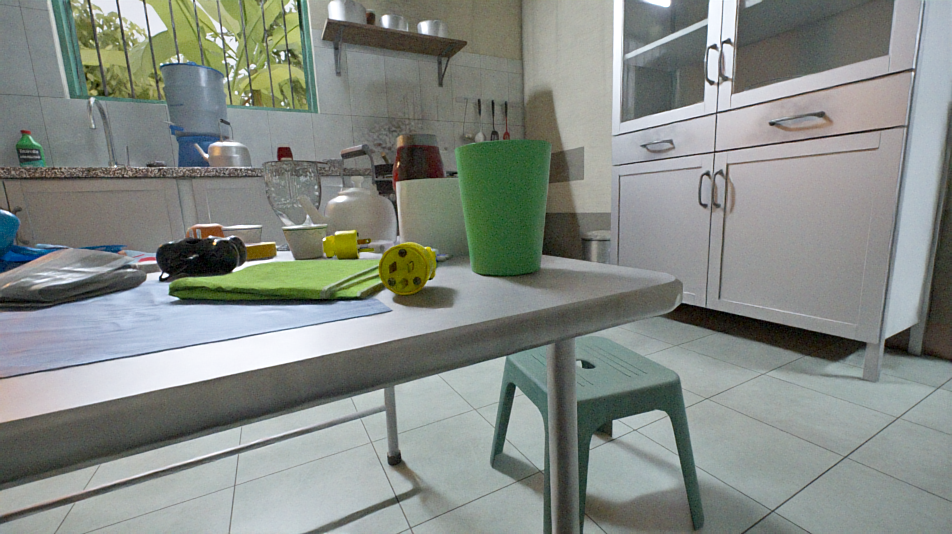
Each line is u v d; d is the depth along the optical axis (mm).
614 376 689
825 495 739
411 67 2681
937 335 1295
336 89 2479
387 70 2609
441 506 755
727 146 1424
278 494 807
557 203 2907
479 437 972
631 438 940
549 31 2778
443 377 1319
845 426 949
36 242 1506
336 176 1991
